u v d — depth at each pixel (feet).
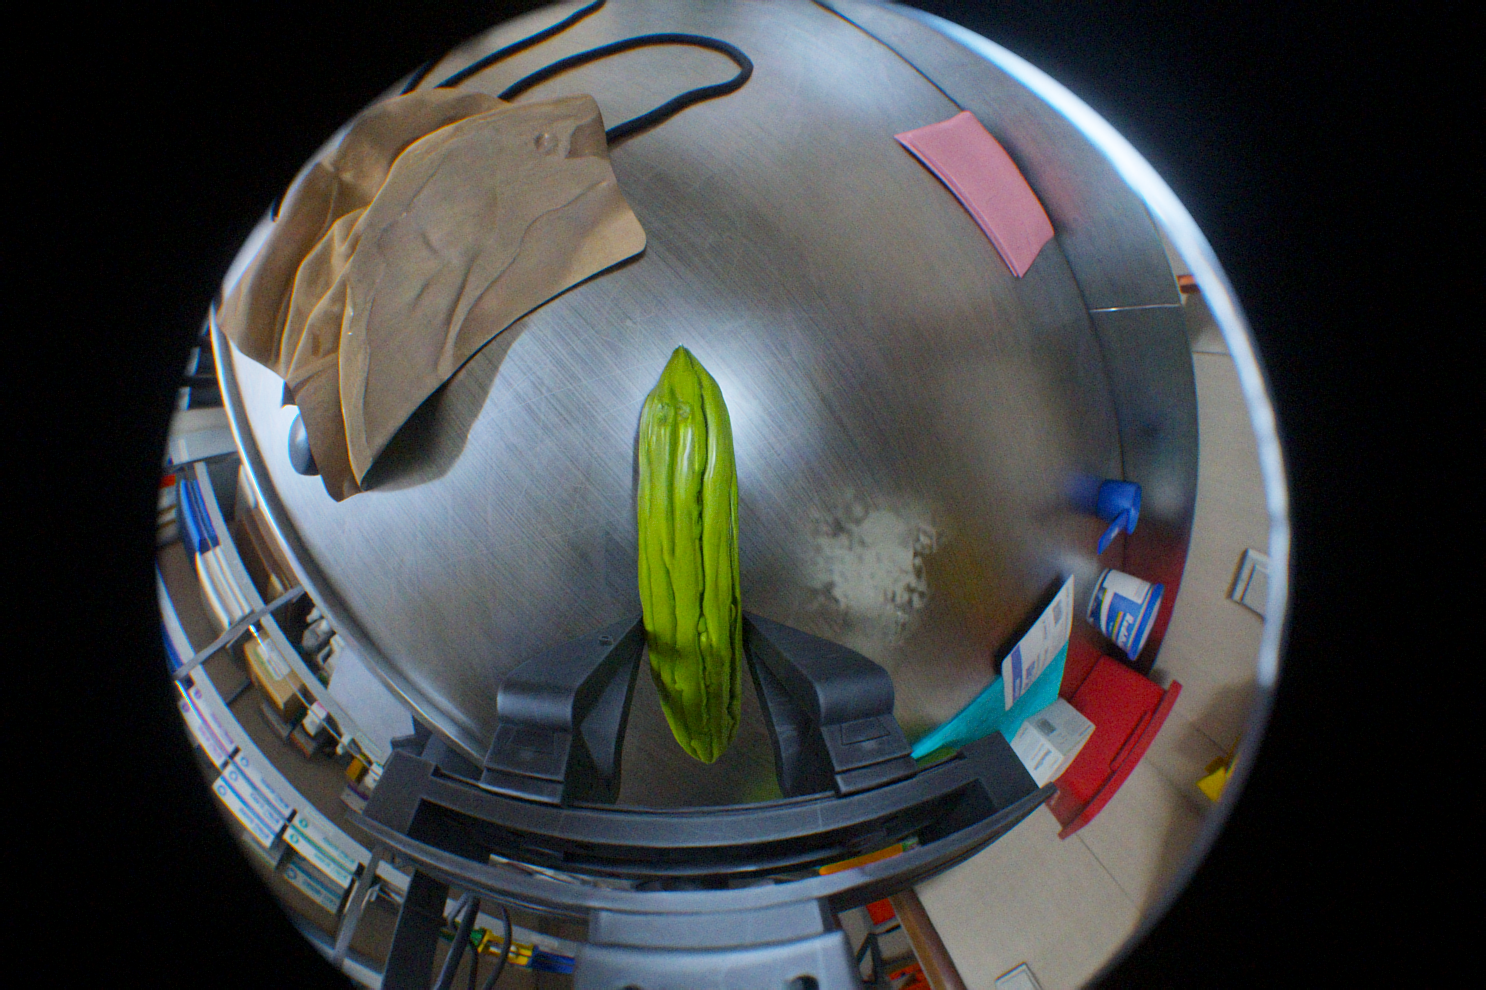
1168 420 0.340
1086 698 0.929
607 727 0.312
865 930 4.209
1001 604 0.620
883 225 0.343
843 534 0.492
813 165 0.293
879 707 0.227
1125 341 0.360
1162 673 0.662
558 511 0.417
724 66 0.172
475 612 0.436
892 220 0.339
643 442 0.330
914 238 0.353
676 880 0.186
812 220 0.334
